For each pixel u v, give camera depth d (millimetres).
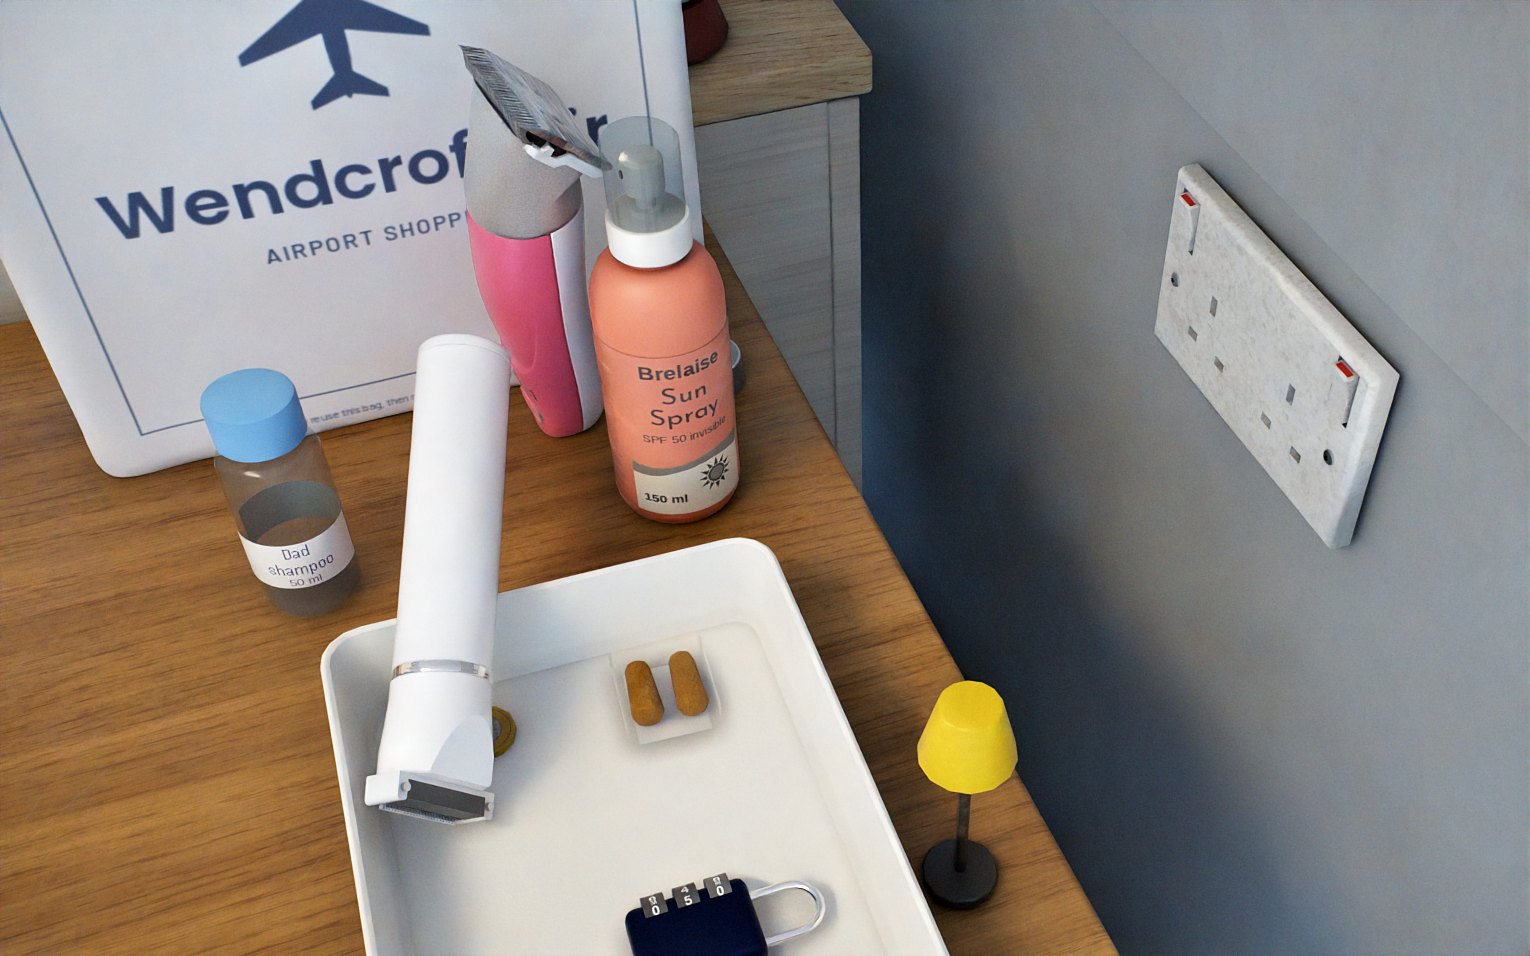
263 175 628
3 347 751
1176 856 924
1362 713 694
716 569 628
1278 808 791
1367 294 612
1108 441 860
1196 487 780
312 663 629
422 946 542
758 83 859
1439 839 666
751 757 597
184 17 580
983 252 953
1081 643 972
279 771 594
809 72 866
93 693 617
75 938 547
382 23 607
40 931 549
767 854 568
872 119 1073
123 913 554
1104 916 1062
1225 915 883
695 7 848
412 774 541
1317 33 593
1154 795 930
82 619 642
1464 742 631
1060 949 550
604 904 554
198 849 571
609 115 668
